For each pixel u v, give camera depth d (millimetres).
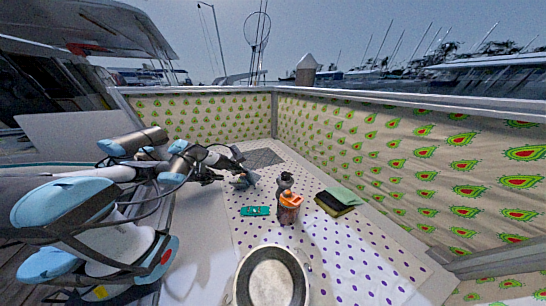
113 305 299
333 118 633
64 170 914
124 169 317
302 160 925
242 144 1154
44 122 1086
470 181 327
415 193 433
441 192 378
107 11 1472
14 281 814
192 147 410
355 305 325
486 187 309
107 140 396
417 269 388
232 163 523
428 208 414
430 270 386
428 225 427
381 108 448
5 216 125
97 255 163
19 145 1290
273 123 1171
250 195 638
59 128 1141
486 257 314
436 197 391
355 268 390
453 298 326
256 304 322
